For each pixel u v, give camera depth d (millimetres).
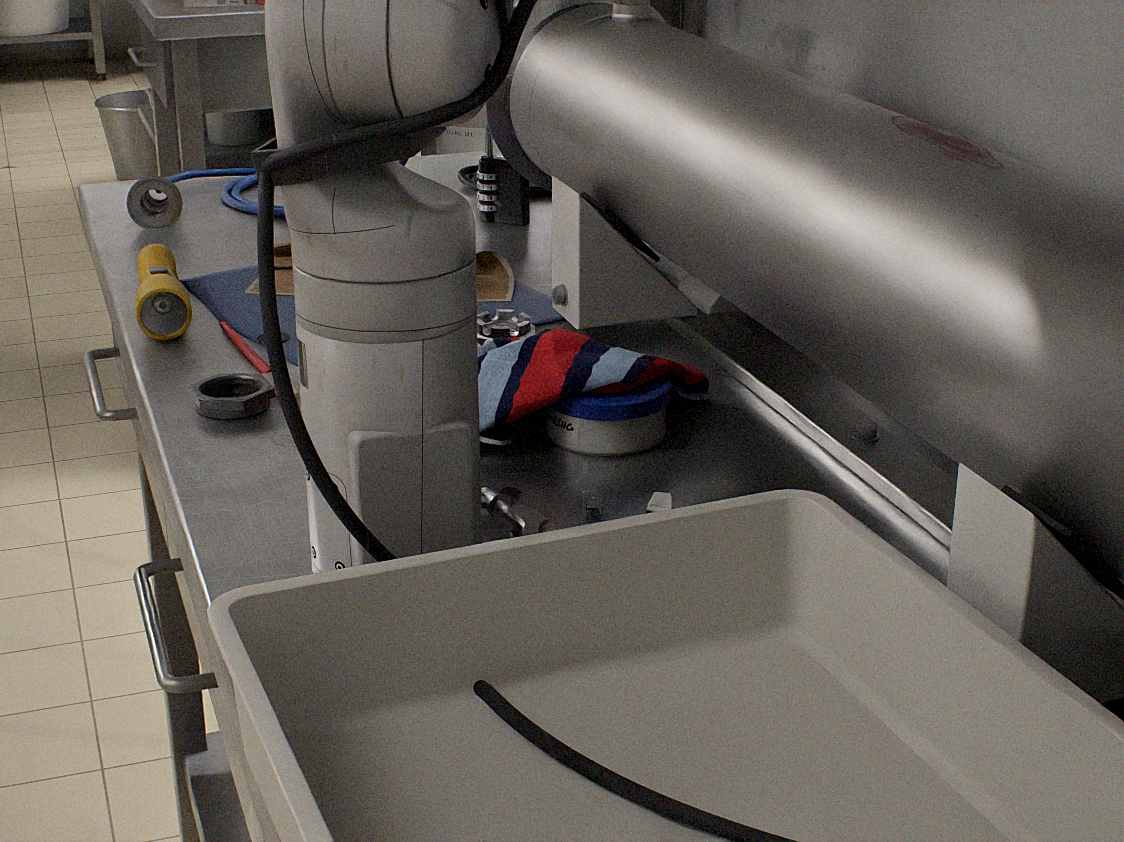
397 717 742
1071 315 709
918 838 659
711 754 715
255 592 703
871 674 756
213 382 1113
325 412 821
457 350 819
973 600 736
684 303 1232
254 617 706
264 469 1007
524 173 1424
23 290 4116
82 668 2424
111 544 2803
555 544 752
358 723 736
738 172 992
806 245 905
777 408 1091
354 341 798
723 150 1018
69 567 2724
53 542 2809
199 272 1384
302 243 794
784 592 810
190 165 2846
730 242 992
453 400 825
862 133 931
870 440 1015
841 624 776
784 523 798
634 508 956
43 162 5392
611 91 1189
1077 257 731
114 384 3507
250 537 921
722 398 1117
